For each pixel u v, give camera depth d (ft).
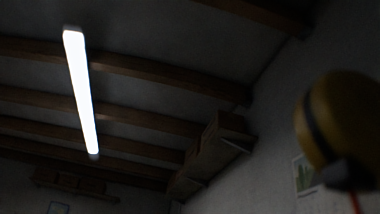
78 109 6.132
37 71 5.424
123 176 11.676
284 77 3.494
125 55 4.592
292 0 2.899
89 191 10.417
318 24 2.732
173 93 5.577
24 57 4.398
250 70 4.387
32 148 9.545
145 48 4.385
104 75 5.323
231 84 4.758
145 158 9.545
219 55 4.214
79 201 11.015
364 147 1.094
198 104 5.797
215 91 4.605
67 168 11.352
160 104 6.086
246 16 2.937
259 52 3.925
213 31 3.735
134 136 7.976
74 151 9.819
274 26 2.971
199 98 5.570
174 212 10.397
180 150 8.372
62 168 11.306
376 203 1.648
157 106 6.191
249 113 4.705
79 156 9.763
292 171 2.946
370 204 1.702
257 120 4.286
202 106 5.841
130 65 4.482
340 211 1.985
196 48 4.170
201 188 7.182
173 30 3.876
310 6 2.905
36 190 10.845
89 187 10.584
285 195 2.999
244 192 4.290
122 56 4.565
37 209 10.482
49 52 4.328
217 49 4.089
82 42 3.725
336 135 1.192
